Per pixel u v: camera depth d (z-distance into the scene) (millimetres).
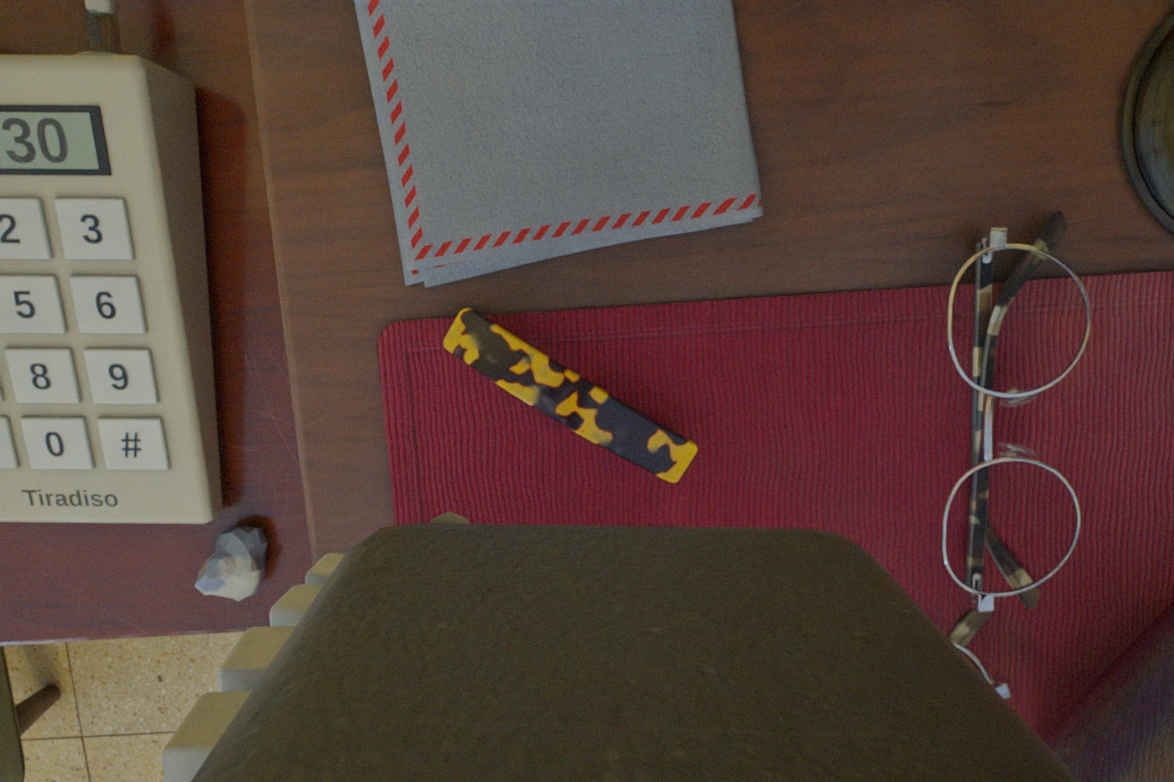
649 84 282
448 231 289
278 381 417
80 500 403
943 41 284
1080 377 300
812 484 307
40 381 381
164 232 363
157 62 393
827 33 284
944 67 286
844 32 284
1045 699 320
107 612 439
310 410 308
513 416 304
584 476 308
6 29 392
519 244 289
